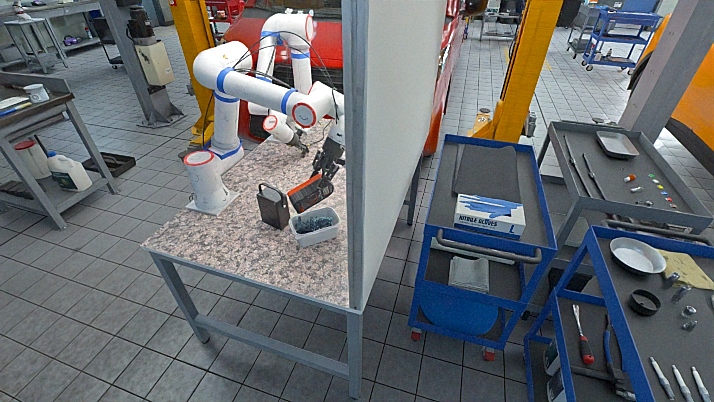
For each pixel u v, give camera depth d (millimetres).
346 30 536
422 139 1696
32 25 5411
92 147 2442
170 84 4932
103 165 2550
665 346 798
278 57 2313
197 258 1175
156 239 1251
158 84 3500
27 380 1503
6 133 1934
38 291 1910
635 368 736
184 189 2744
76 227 2364
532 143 3398
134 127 3722
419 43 1022
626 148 1597
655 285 948
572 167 1473
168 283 1367
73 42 6511
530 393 1320
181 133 3590
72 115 2266
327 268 1139
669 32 2101
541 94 4574
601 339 1170
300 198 1109
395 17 674
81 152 3261
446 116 3944
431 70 1478
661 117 2269
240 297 1889
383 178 892
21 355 1598
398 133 978
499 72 5396
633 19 4876
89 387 1485
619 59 5444
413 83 1063
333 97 1024
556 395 1254
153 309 1823
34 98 2051
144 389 1483
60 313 1794
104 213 2492
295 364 1583
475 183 1453
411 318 1565
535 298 1711
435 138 2603
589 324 1219
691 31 1959
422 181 2836
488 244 1161
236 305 1846
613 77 5248
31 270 2038
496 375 1538
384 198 968
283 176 1600
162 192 2710
